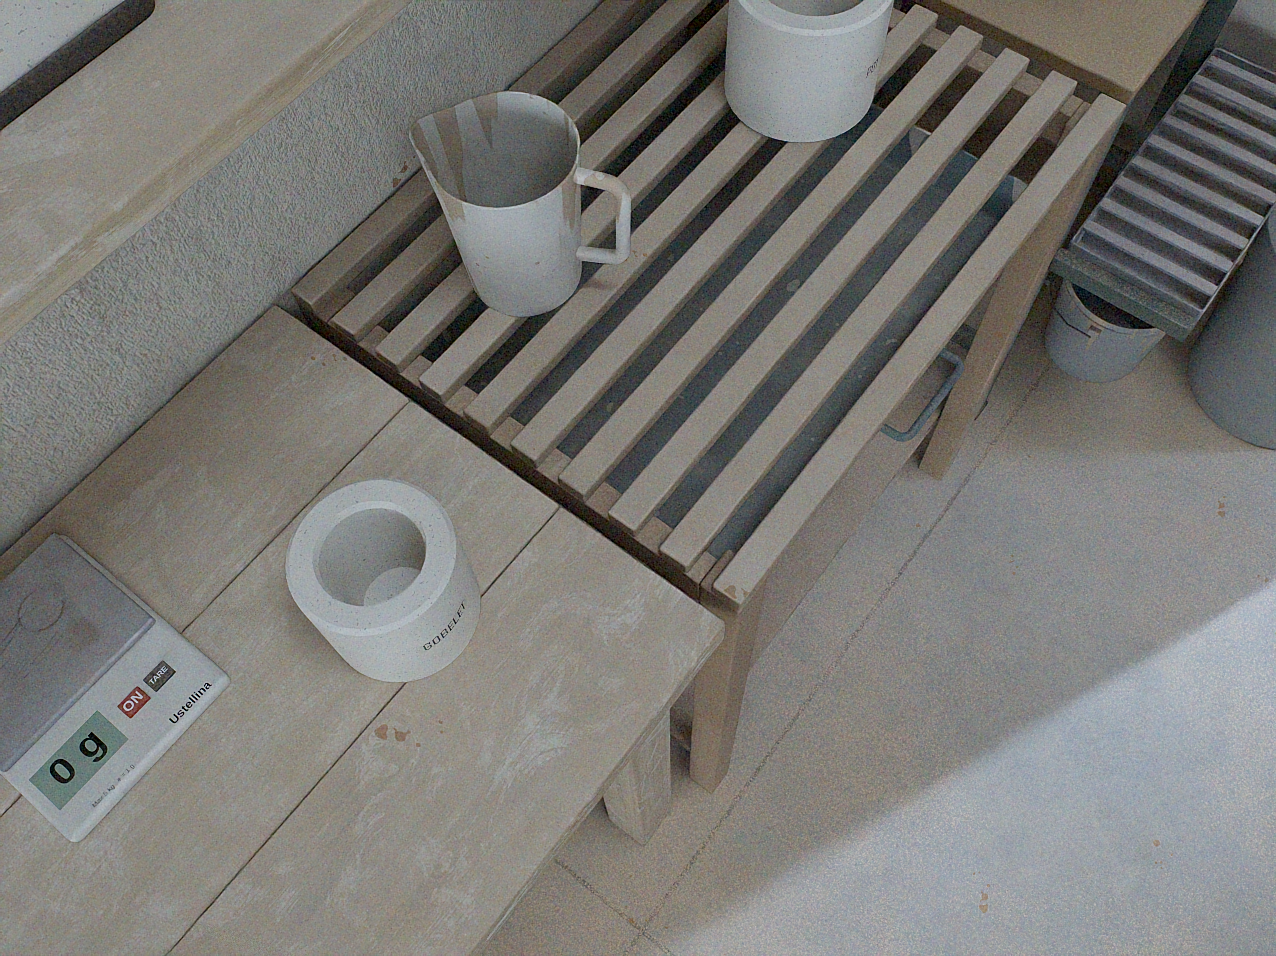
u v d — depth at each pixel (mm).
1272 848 1678
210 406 1076
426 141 1013
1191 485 1945
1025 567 1886
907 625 1847
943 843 1693
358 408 1071
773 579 1696
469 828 896
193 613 983
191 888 881
